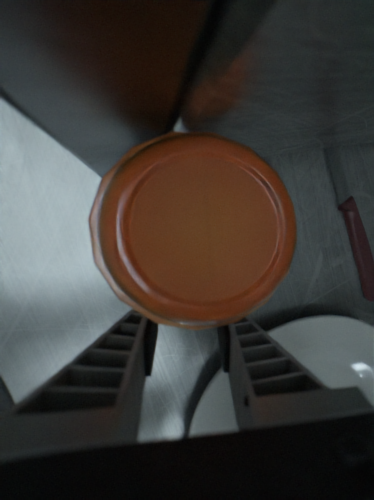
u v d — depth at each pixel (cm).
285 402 7.7
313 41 5.5
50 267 22.1
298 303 33.3
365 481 5.1
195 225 9.9
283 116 11.9
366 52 6.5
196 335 28.3
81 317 23.5
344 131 20.1
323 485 5.0
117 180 8.7
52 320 22.5
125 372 8.2
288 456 5.4
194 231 9.9
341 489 5.0
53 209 21.9
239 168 10.4
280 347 11.1
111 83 5.4
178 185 9.5
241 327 12.4
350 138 25.4
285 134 16.7
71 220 22.5
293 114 11.9
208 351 29.0
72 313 23.1
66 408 7.2
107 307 24.4
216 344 29.4
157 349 26.7
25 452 5.1
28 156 20.8
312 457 5.5
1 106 19.8
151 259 9.2
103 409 6.2
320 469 5.3
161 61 5.0
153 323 11.7
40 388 7.0
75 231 22.7
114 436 5.8
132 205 8.9
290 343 31.3
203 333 28.7
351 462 5.4
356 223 34.4
